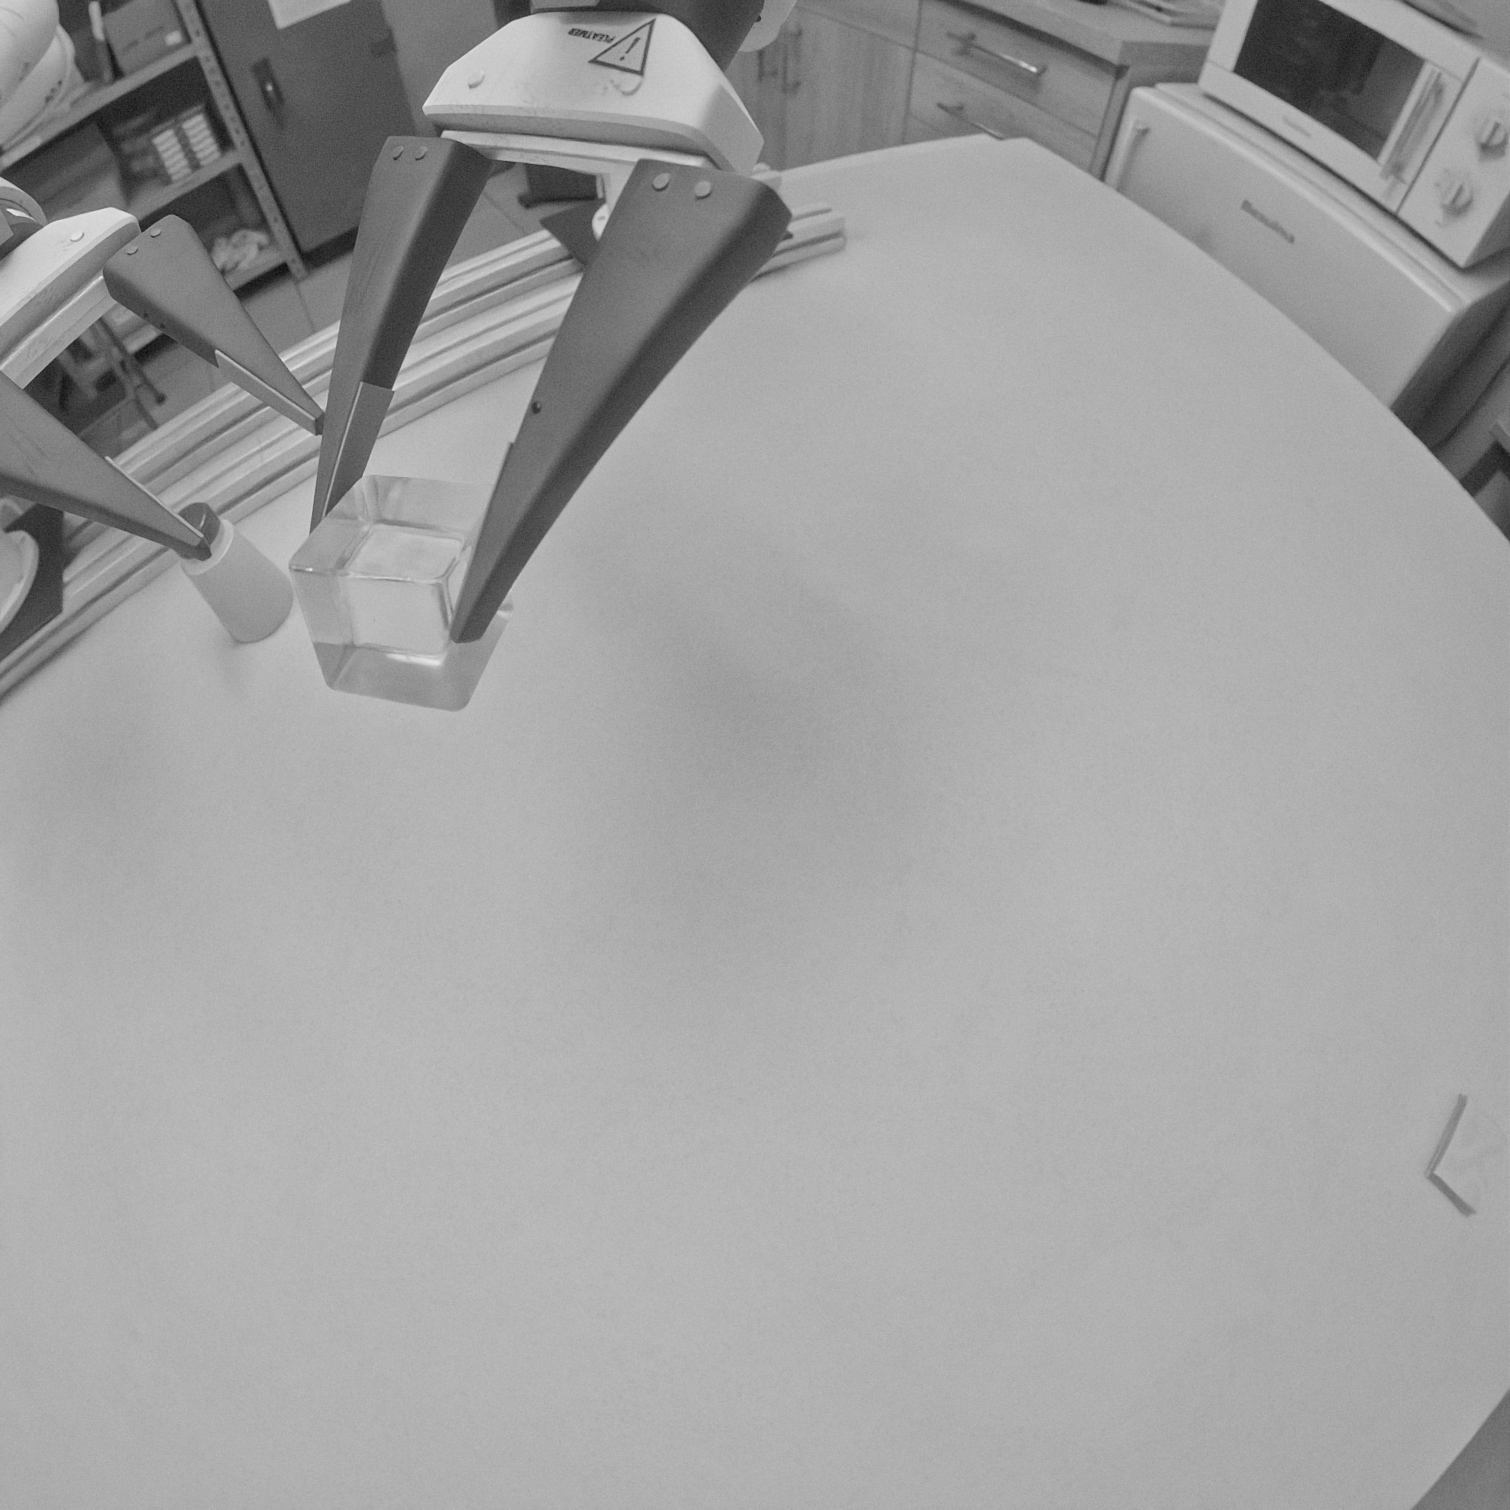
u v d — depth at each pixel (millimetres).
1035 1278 338
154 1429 263
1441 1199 330
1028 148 820
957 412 584
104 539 546
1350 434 606
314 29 1256
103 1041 373
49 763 454
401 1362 310
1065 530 536
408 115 1632
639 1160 369
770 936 420
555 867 434
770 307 639
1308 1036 386
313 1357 305
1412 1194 335
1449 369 866
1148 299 673
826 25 1153
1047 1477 283
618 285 161
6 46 183
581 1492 282
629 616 502
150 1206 332
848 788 455
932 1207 358
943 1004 404
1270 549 537
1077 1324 325
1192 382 618
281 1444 275
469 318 642
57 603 462
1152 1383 304
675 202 152
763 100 1465
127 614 510
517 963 411
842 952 416
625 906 426
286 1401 289
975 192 751
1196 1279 330
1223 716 476
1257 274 805
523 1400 306
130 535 499
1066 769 460
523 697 478
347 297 194
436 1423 295
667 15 141
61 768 453
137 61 1054
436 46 1767
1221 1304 321
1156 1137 368
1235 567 528
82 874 420
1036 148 822
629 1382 315
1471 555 551
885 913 425
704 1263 345
